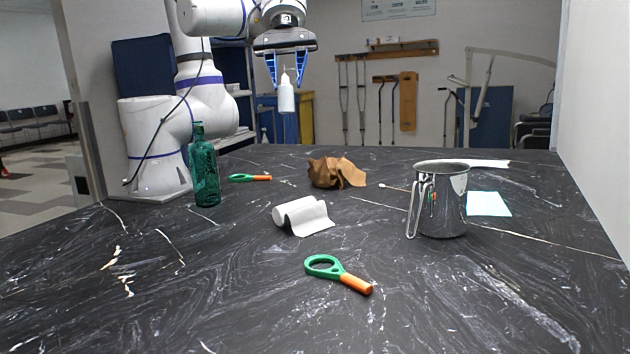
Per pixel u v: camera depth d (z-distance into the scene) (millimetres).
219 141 3500
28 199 4435
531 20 4300
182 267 763
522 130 3011
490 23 4463
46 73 8551
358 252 776
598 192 855
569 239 767
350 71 5249
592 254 705
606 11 862
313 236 862
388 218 932
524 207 941
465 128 4041
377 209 994
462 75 4725
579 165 1052
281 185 1251
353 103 5351
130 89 3040
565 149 1263
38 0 7054
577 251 720
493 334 522
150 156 1175
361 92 5267
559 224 836
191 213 1056
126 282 721
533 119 2964
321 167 1191
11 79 7920
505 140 4418
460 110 4563
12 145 7999
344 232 872
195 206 1109
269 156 1675
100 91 3041
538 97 4473
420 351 501
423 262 720
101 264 798
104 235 946
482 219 890
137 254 832
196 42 1259
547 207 931
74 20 2819
